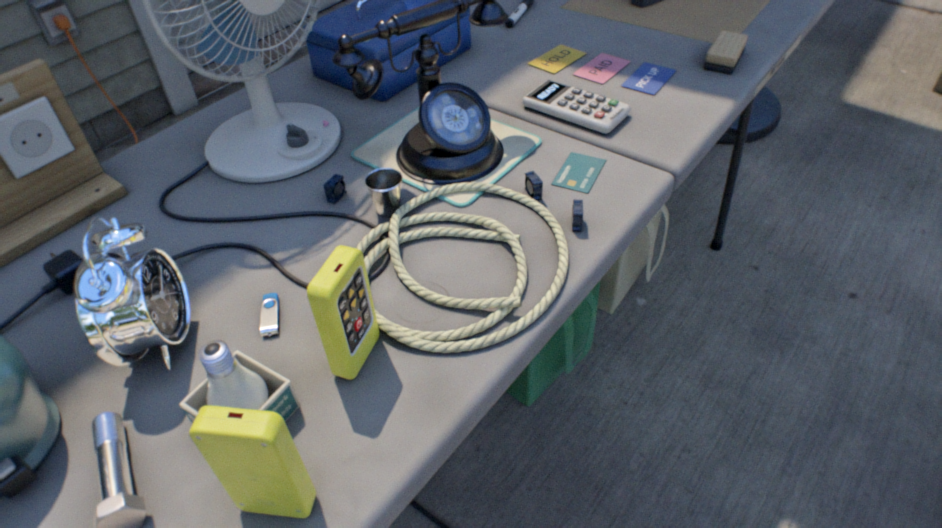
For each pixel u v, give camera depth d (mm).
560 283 722
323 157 932
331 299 560
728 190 1681
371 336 665
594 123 950
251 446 462
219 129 987
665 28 1215
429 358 665
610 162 904
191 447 601
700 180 2063
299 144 918
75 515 555
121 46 2282
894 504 1259
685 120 975
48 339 709
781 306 1656
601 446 1390
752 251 1811
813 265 1759
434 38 1091
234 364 562
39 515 556
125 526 533
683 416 1434
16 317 723
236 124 977
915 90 2419
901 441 1358
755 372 1510
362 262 604
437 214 819
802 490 1292
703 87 1046
